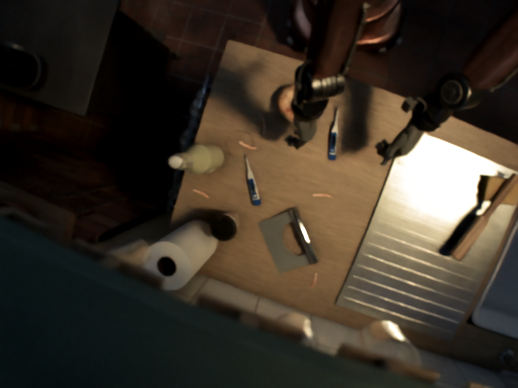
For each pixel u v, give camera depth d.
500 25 0.467
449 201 0.840
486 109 1.603
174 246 0.715
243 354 0.230
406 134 0.679
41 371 0.261
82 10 1.073
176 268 0.722
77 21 1.081
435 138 0.821
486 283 0.867
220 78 0.877
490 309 1.048
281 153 0.886
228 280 0.957
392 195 0.857
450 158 0.823
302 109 0.628
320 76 0.533
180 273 0.723
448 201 0.840
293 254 0.913
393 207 0.862
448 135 0.823
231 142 0.898
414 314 0.896
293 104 0.657
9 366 0.266
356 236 0.893
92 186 1.301
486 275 0.861
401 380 0.235
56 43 1.103
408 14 1.585
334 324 0.919
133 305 0.236
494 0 1.511
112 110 1.334
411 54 1.615
